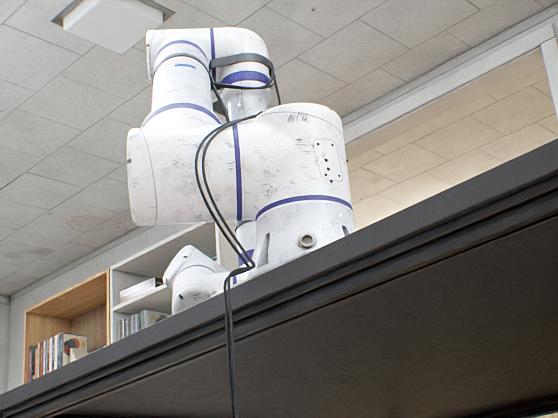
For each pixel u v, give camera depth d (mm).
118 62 3182
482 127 3917
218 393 1829
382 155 4093
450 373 1850
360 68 3365
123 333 4061
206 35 1894
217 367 1609
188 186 1328
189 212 1354
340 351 1578
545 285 1303
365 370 1747
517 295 1340
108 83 3306
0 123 3511
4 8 2836
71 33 2920
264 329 1265
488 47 3266
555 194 928
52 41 3027
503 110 3786
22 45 3032
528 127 3957
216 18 2987
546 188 928
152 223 1376
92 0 2797
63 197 4208
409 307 1349
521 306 1402
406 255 1069
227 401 1919
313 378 1774
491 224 973
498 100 3703
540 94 3683
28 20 2905
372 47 3237
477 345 1630
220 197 1341
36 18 2899
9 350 5371
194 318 1345
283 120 1371
